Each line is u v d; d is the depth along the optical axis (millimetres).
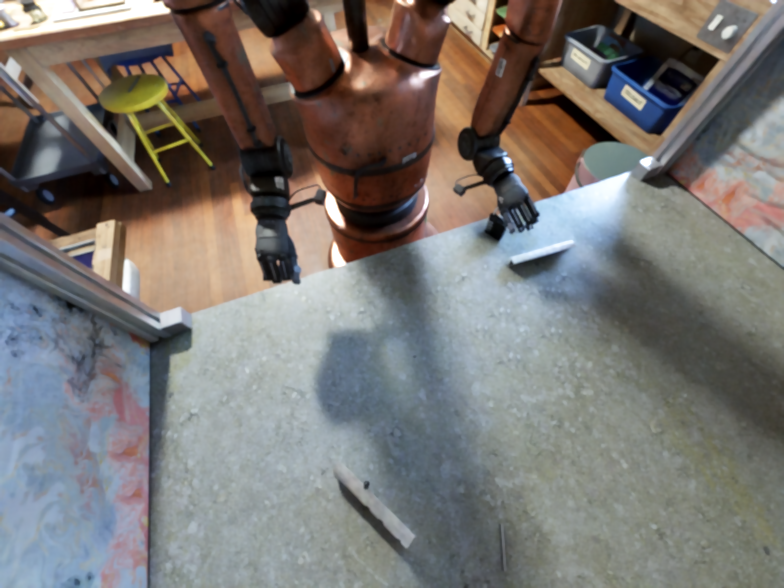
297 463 514
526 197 602
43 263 408
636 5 1382
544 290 660
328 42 664
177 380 587
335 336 622
